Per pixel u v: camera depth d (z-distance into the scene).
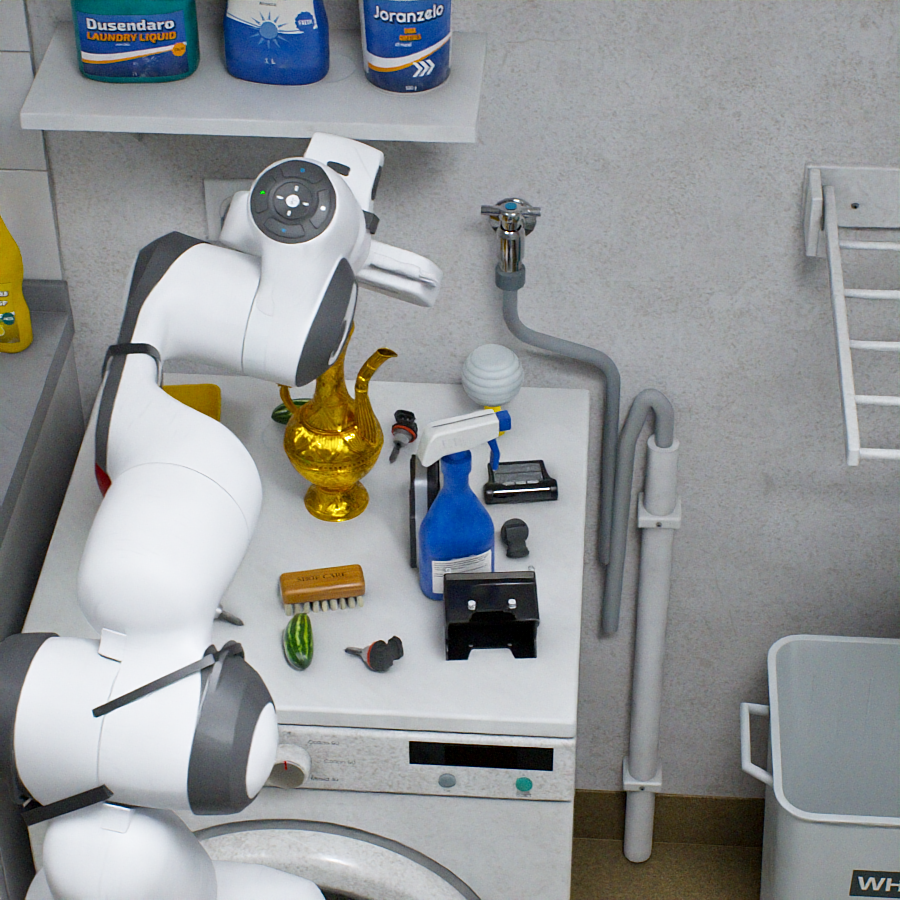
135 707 1.555
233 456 1.648
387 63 2.363
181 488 1.601
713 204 2.609
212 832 2.467
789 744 2.999
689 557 2.946
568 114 2.550
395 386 2.737
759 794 3.212
